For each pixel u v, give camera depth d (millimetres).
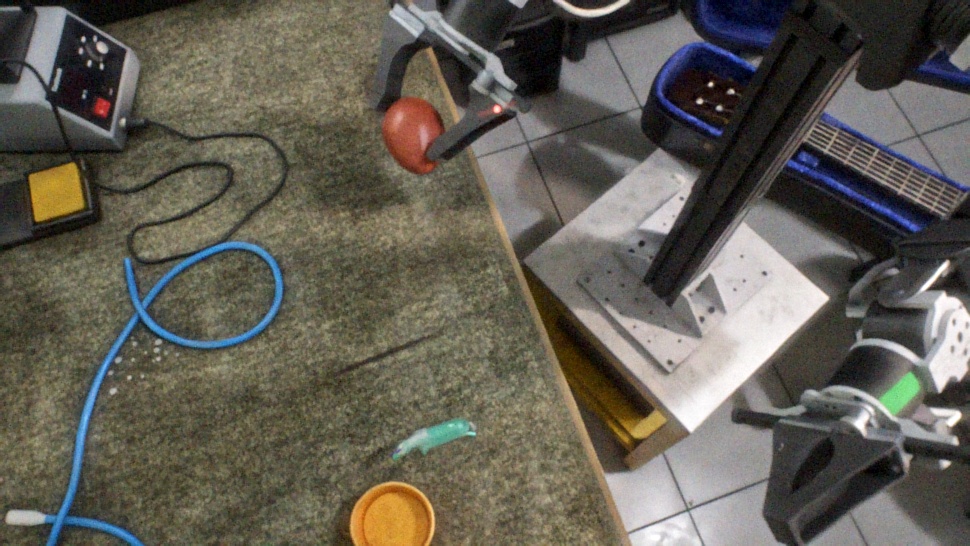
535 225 1716
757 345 1117
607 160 1782
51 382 758
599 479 729
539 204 1736
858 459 458
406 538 695
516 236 1705
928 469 1514
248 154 860
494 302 793
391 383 759
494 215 837
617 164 1778
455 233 824
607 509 714
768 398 1566
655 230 1177
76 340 774
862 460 456
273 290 797
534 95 1828
